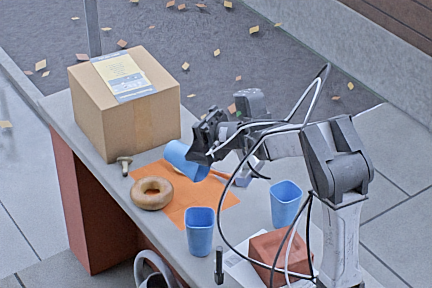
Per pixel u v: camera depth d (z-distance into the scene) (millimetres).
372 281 1600
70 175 2164
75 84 1901
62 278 2384
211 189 1820
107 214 2281
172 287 2024
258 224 1731
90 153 1924
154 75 1892
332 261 1344
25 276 2390
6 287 2355
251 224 1731
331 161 1252
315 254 1660
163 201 1750
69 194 2247
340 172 1241
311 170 1264
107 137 1837
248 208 1771
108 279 2382
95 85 1858
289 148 1379
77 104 1945
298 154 1352
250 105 1505
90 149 1936
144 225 1736
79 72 1902
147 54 1966
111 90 1840
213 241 1690
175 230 1716
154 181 1797
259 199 1794
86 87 1852
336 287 1353
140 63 1933
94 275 2394
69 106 2077
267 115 1523
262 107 1517
